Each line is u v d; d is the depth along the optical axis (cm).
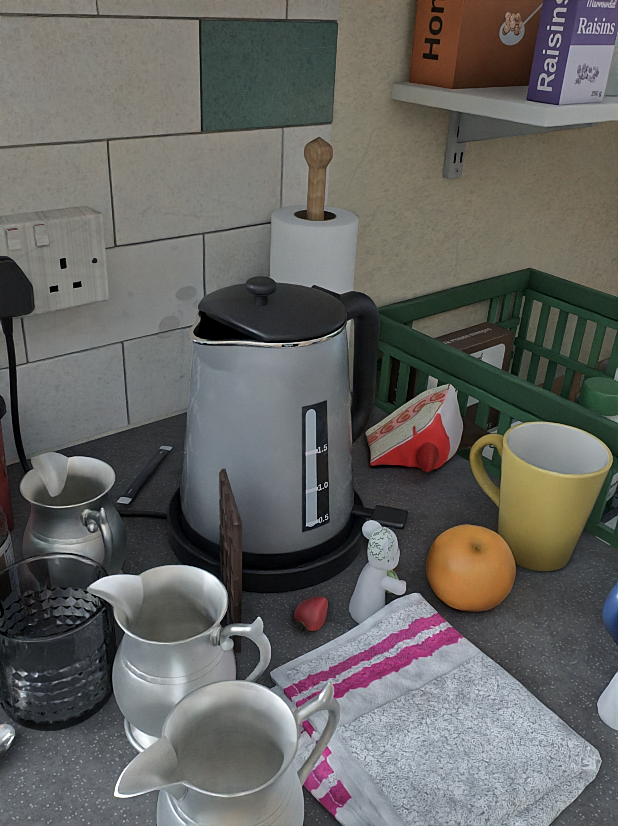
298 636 59.6
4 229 65.5
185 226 80.3
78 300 72.2
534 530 65.1
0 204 68.0
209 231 82.3
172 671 46.1
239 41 75.5
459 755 49.0
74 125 69.1
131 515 71.5
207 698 41.7
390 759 48.5
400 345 97.1
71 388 79.8
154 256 79.5
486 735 50.4
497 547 60.3
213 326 65.4
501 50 86.9
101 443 83.3
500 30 85.6
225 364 57.2
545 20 74.1
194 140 76.9
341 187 91.8
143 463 80.2
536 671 57.5
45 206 70.5
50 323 75.5
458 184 103.9
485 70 86.7
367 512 67.4
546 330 132.2
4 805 46.5
